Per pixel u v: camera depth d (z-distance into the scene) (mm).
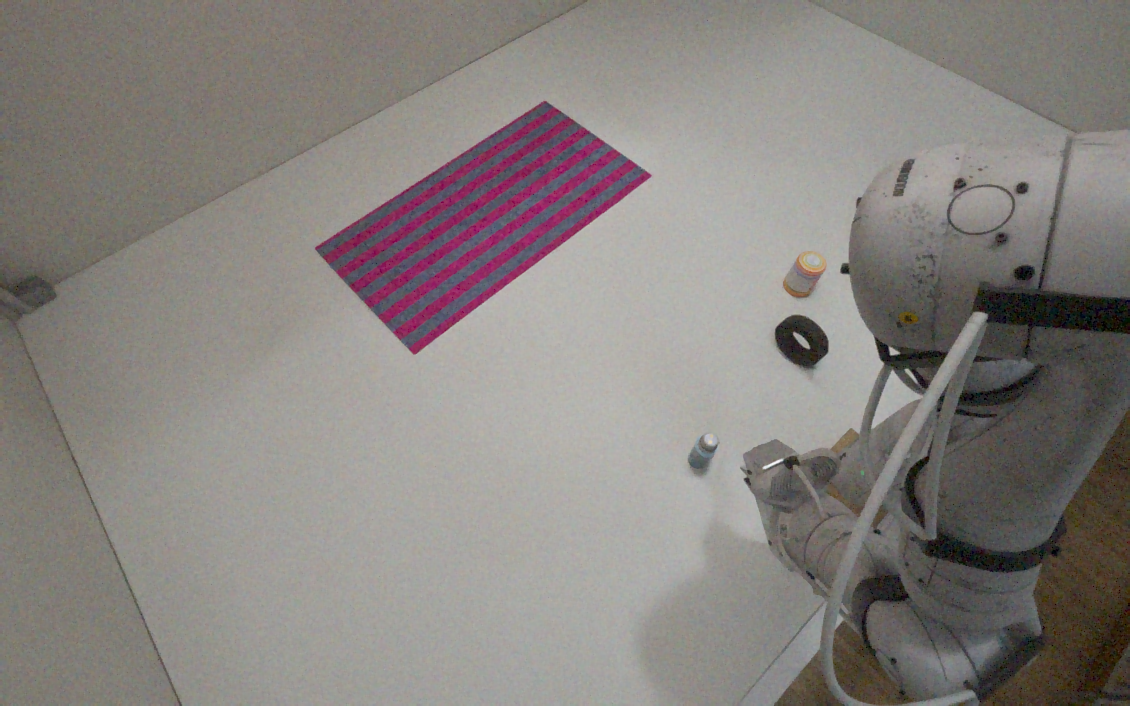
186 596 755
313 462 843
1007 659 358
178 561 777
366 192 1118
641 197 1090
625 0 1427
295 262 1035
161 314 985
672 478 815
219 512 810
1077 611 1379
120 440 869
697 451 768
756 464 560
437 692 692
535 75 1287
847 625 1379
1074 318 189
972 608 316
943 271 208
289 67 1046
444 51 1248
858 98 1216
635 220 1062
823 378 888
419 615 735
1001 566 287
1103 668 1285
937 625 369
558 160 1141
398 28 1139
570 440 848
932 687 358
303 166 1160
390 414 878
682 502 798
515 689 691
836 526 484
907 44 1289
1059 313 190
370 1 1064
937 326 222
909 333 233
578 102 1236
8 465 716
